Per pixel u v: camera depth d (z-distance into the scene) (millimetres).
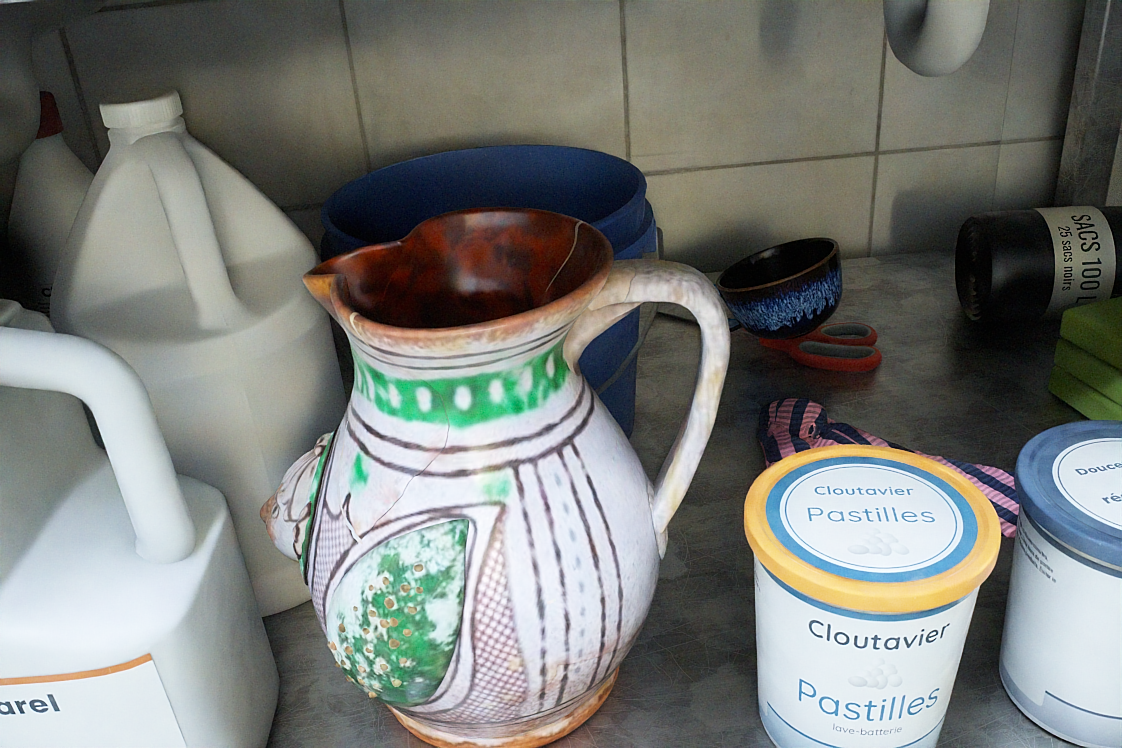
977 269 834
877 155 972
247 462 535
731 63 916
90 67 871
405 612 407
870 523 428
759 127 948
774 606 432
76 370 380
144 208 509
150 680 398
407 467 416
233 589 468
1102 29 868
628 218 621
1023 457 459
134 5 850
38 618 383
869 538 419
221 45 872
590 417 448
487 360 388
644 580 462
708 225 993
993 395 748
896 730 435
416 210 760
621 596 445
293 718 518
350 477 435
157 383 499
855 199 992
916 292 916
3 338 378
